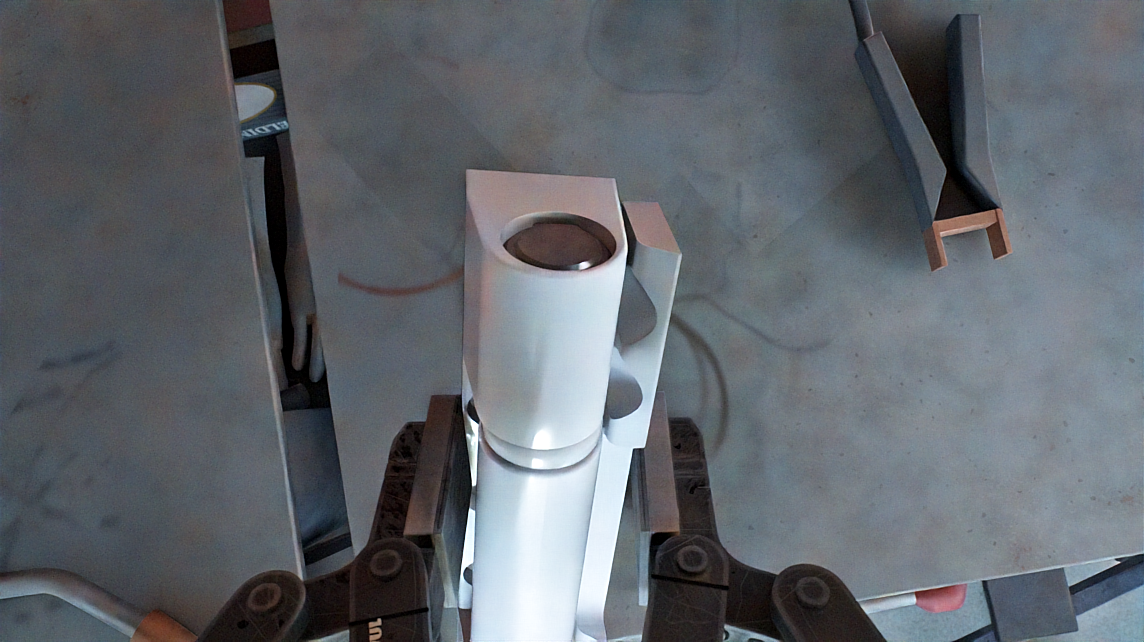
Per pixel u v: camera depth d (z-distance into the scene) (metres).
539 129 0.472
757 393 0.445
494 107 0.476
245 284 0.482
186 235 0.489
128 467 0.479
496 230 0.133
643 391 0.150
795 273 0.449
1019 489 0.427
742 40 0.464
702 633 0.129
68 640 0.473
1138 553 0.418
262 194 1.088
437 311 0.469
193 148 0.494
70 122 0.504
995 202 0.422
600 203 0.143
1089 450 0.425
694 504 0.155
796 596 0.134
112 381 0.485
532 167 0.471
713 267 0.454
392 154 0.480
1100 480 0.423
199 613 0.467
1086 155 0.439
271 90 1.068
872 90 0.448
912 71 0.453
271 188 1.100
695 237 0.457
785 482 0.440
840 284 0.446
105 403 0.485
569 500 0.152
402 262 0.473
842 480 0.437
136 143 0.498
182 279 0.487
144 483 0.477
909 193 0.447
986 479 0.429
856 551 0.433
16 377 0.492
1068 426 0.427
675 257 0.133
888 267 0.444
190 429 0.478
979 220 0.424
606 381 0.146
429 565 0.146
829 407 0.441
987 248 0.440
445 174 0.476
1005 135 0.444
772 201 0.454
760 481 0.441
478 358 0.144
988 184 0.422
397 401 0.466
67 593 0.451
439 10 0.485
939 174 0.425
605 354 0.139
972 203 0.443
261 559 0.466
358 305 0.474
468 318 0.152
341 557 0.568
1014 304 0.436
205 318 0.483
